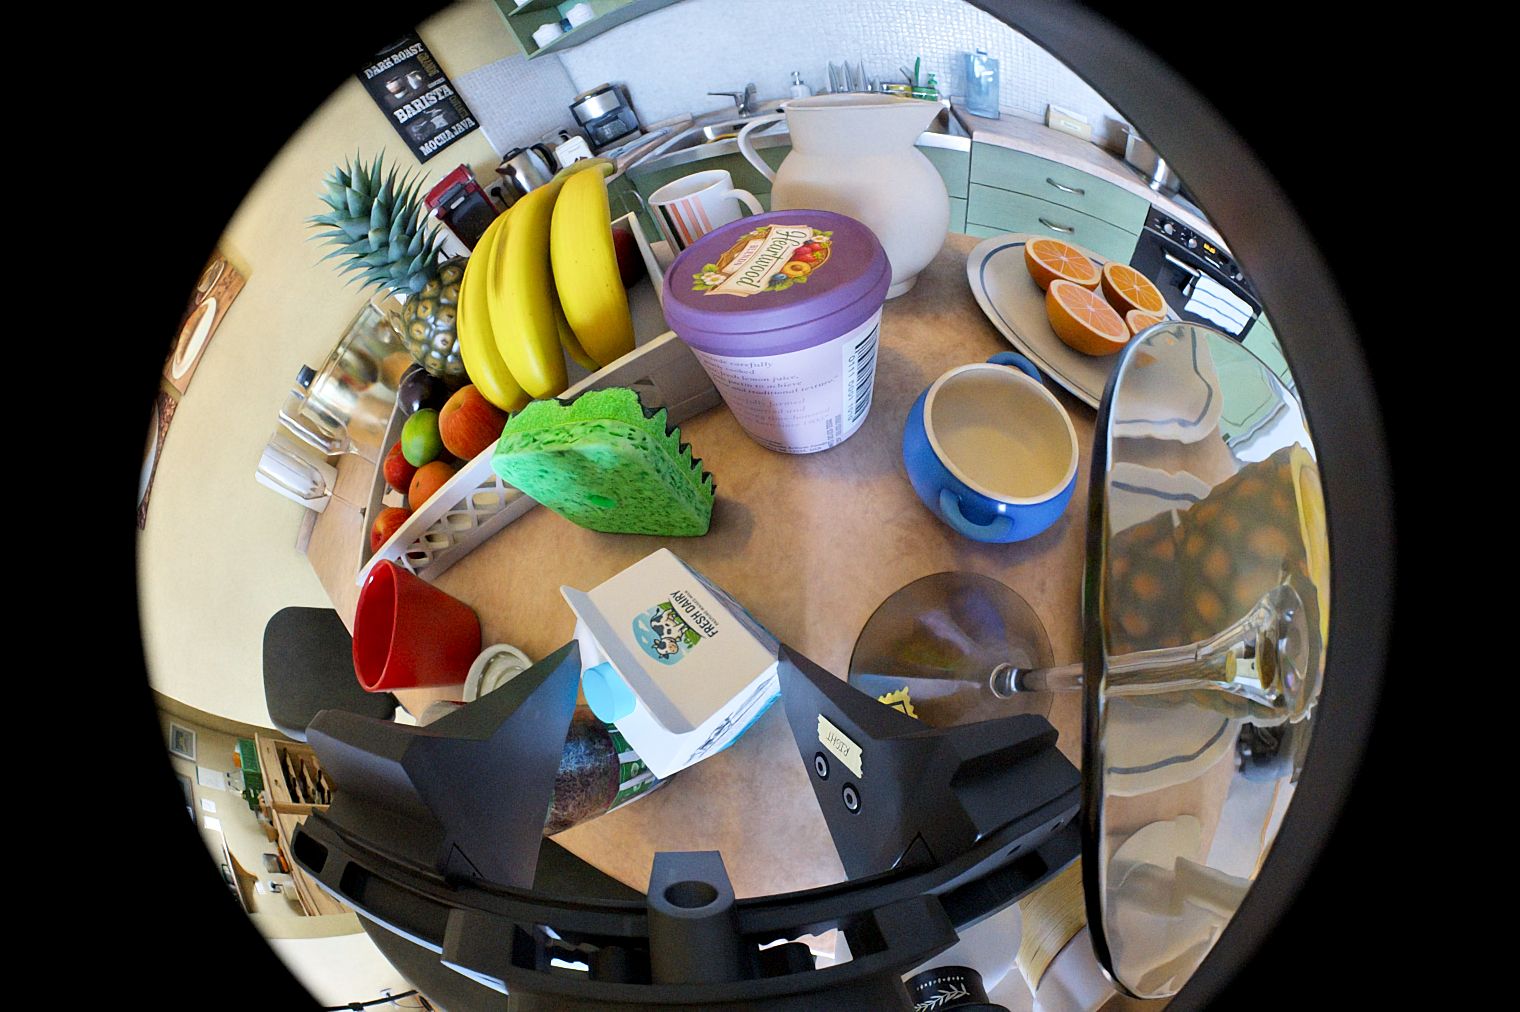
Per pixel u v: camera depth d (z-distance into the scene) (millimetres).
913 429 180
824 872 161
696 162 735
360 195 72
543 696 82
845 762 82
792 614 209
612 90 614
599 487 177
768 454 243
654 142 788
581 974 129
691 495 193
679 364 221
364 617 191
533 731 75
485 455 213
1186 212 269
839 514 221
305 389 370
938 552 202
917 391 236
